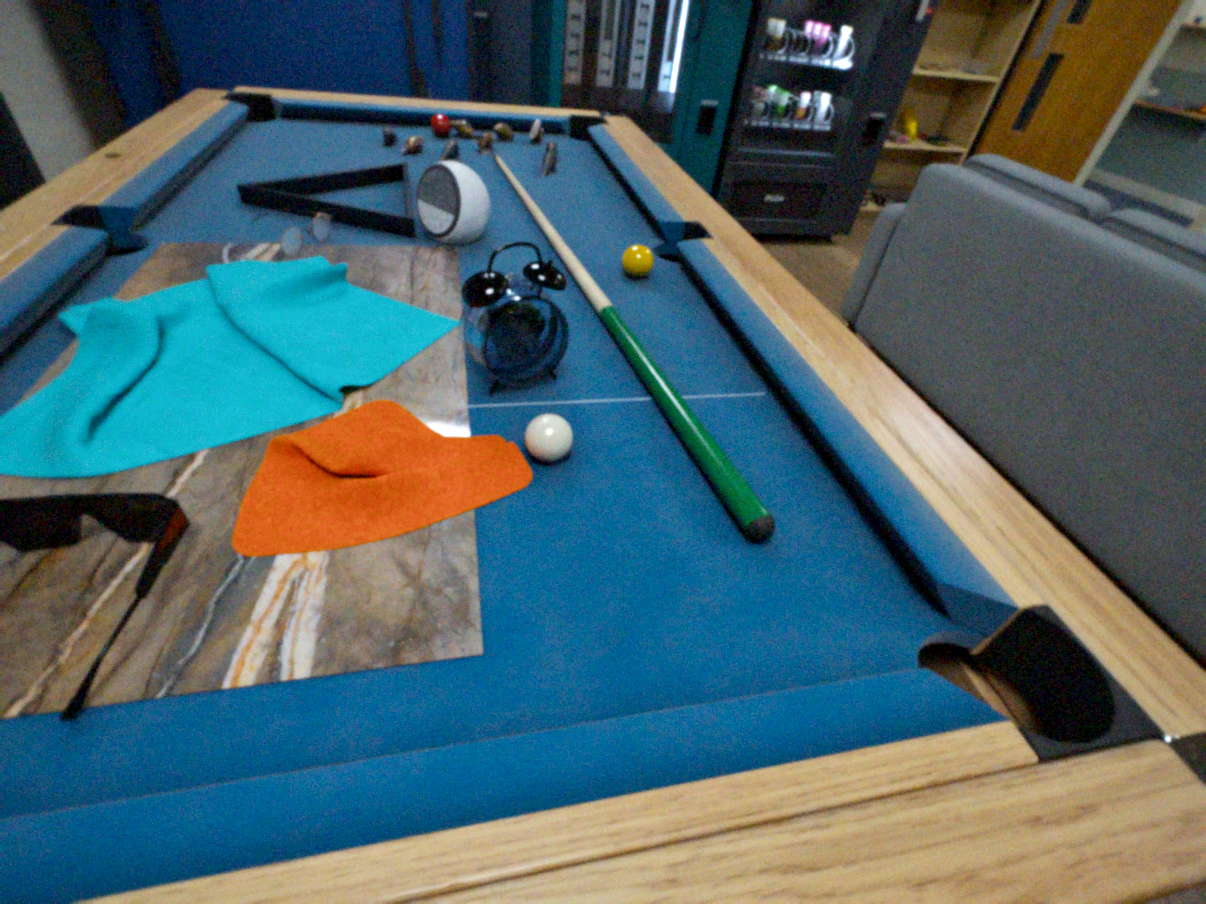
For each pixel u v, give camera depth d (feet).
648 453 1.943
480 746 1.065
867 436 1.911
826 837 0.995
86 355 1.965
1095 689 1.311
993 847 1.009
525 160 4.478
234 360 2.096
